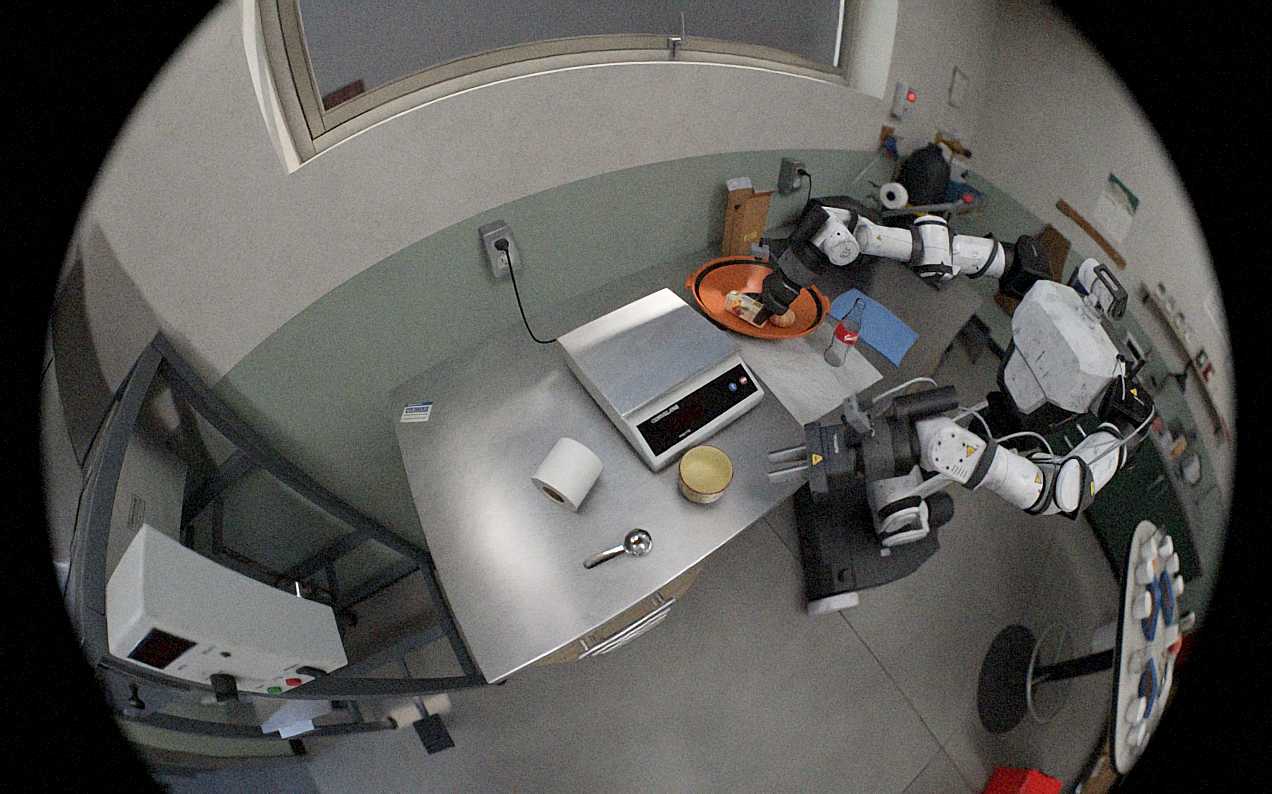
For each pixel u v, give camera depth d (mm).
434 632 1039
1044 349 404
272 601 241
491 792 877
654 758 990
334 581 822
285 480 604
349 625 1213
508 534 577
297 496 745
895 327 832
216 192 219
